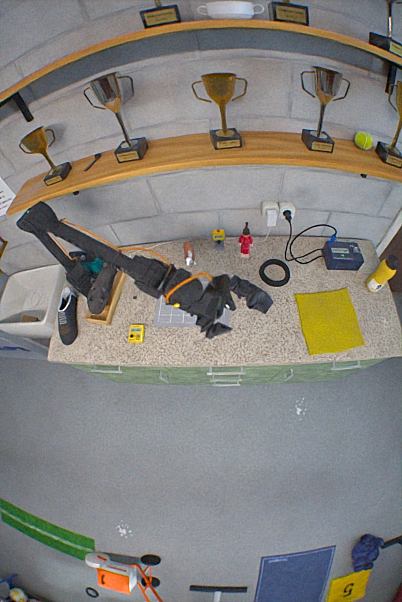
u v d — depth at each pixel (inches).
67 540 53.93
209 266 40.36
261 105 19.40
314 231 39.14
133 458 63.18
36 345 68.50
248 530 49.56
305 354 32.16
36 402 74.97
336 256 33.46
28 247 45.91
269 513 50.57
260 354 33.47
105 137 24.45
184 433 63.76
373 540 35.64
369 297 33.03
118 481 61.03
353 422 55.12
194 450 61.49
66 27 8.53
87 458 65.01
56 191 24.61
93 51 9.46
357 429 54.04
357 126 18.16
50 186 25.67
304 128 21.11
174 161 22.06
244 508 52.58
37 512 59.05
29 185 27.82
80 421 69.91
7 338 56.35
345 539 40.88
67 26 8.44
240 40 11.66
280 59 13.00
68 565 49.61
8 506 60.36
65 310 39.07
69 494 60.94
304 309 34.40
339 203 31.66
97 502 59.05
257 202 34.81
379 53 5.11
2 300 51.63
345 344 31.16
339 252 33.61
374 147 19.54
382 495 43.47
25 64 11.58
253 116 21.05
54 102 18.07
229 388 66.29
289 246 39.19
